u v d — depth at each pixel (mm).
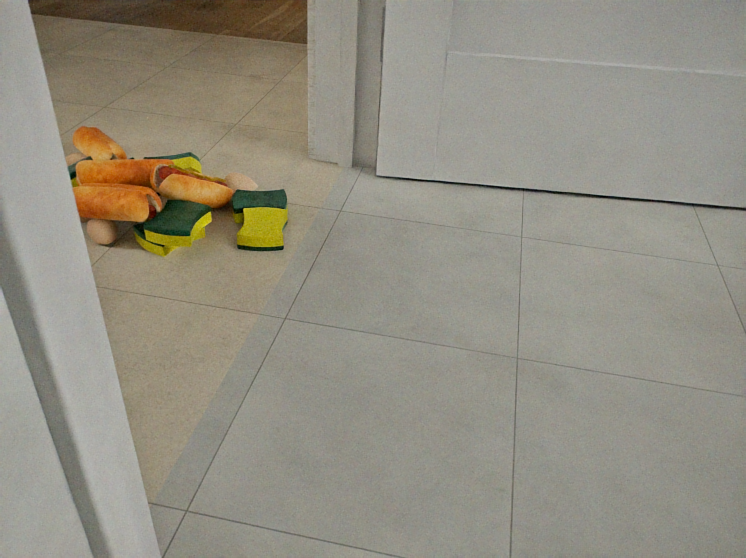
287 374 784
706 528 637
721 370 828
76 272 321
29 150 273
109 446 378
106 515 388
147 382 761
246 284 929
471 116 1134
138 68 1669
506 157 1171
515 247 1047
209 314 869
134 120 1392
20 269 281
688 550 617
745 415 766
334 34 1130
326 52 1150
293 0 2363
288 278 946
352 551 599
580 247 1057
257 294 911
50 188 291
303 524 619
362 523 623
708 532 634
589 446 715
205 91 1556
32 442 329
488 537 617
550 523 633
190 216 969
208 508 628
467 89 1108
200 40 1898
